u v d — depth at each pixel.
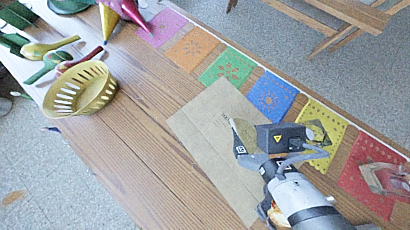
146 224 0.273
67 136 0.330
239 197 0.285
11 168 0.970
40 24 0.450
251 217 0.273
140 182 0.298
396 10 0.870
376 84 1.207
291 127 0.152
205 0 1.558
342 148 0.323
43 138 1.040
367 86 1.200
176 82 0.380
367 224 0.272
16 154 1.001
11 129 1.062
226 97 0.360
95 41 0.427
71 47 0.419
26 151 1.009
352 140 0.330
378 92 1.181
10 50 0.377
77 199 0.909
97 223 0.867
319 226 0.104
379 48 1.339
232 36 1.384
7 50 0.414
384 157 0.317
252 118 0.341
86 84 0.366
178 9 0.476
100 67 0.346
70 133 0.332
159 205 0.284
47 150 1.012
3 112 1.078
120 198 0.288
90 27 0.446
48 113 0.287
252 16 1.477
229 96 0.361
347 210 0.282
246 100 0.357
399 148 0.324
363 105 1.140
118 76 0.386
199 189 0.294
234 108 0.350
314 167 0.309
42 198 0.911
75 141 0.326
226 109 0.349
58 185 0.936
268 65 0.400
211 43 0.426
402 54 1.316
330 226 0.101
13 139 1.037
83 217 0.877
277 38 1.377
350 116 0.350
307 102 0.362
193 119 0.340
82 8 0.459
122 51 0.415
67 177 0.953
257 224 0.274
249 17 1.472
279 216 0.239
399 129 1.075
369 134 0.334
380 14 0.872
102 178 0.300
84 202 0.904
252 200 0.283
